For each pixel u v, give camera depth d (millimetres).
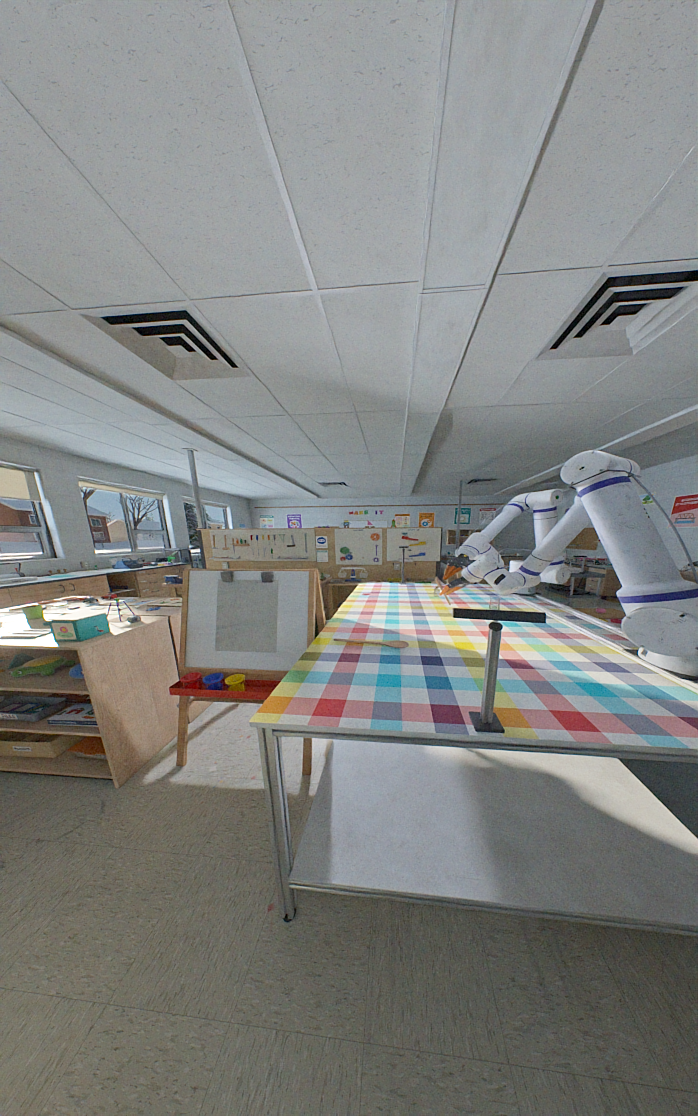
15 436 2965
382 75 657
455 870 752
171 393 2097
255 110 708
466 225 943
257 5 570
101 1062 570
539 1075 554
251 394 2117
